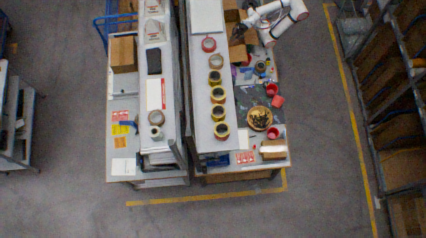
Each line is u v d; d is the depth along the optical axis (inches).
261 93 126.21
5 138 128.65
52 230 142.94
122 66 121.60
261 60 128.22
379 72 137.76
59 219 144.49
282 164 117.75
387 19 151.31
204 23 103.68
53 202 146.85
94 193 148.19
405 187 122.54
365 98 154.32
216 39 103.27
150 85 96.81
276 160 118.34
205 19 104.15
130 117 121.57
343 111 159.54
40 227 143.29
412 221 128.63
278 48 170.30
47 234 142.37
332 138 155.41
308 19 175.90
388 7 121.87
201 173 117.12
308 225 143.35
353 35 167.43
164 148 91.37
